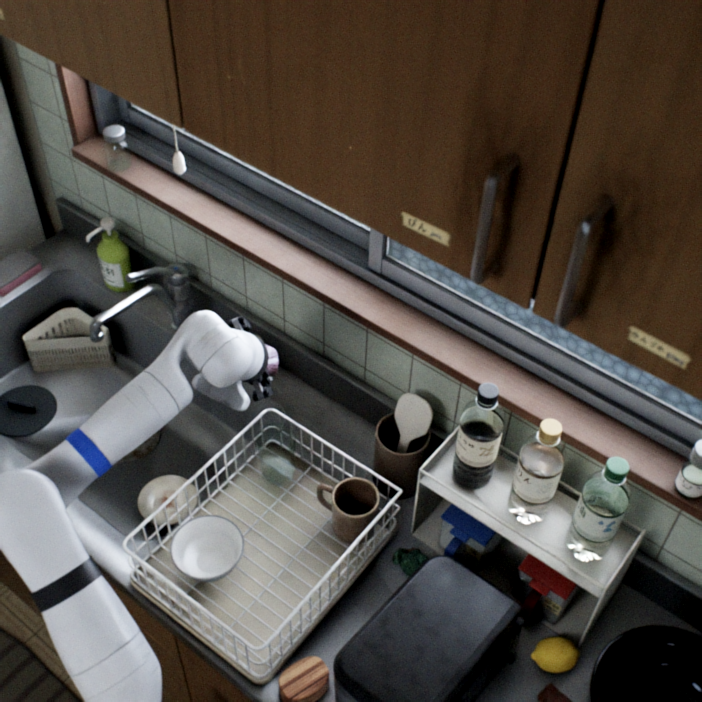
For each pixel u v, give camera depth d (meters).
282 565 1.547
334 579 1.555
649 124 0.645
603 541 1.349
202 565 1.530
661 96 0.627
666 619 1.523
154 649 1.700
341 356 1.749
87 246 2.117
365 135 0.831
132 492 1.882
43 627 2.339
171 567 1.563
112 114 1.914
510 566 1.576
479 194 0.784
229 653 1.441
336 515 1.532
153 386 1.156
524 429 1.525
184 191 1.810
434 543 1.603
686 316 0.720
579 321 0.796
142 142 1.890
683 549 1.446
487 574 1.565
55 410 2.016
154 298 2.007
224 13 0.856
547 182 0.731
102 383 2.076
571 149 0.699
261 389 1.458
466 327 1.547
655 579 1.503
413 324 1.577
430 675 1.292
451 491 1.454
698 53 0.593
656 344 0.754
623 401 1.431
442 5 0.697
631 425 1.433
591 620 1.412
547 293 0.801
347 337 1.699
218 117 0.953
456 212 0.814
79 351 2.138
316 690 1.393
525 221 0.769
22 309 2.035
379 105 0.798
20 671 2.250
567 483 1.535
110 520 1.836
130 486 1.891
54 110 1.900
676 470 1.383
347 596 1.538
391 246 1.587
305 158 0.902
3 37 1.871
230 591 1.535
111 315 1.736
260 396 1.455
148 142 1.891
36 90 1.899
